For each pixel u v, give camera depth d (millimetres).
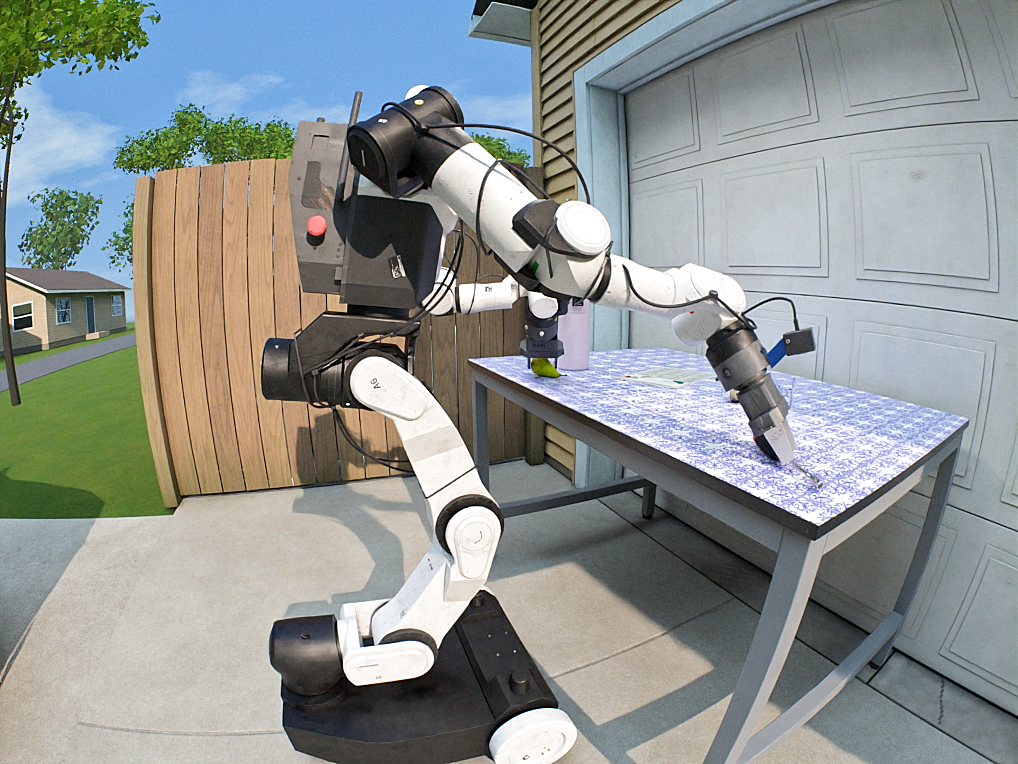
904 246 961
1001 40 433
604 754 874
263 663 1116
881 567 1067
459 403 2663
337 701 851
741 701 541
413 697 900
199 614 1272
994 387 734
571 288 600
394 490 2470
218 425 2148
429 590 916
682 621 1365
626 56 1683
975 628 698
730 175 1571
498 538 905
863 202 1065
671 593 1529
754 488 558
